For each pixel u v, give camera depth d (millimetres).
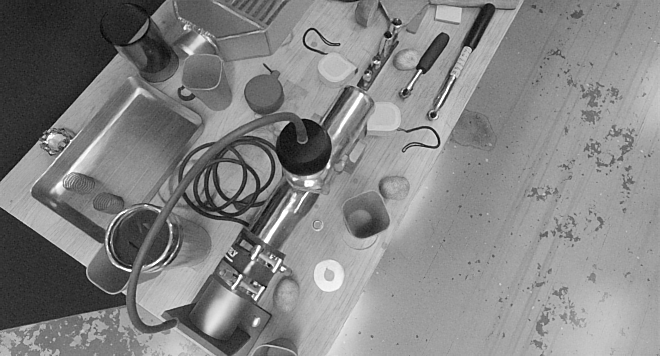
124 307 1390
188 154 622
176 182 615
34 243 771
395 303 1416
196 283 571
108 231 419
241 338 509
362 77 669
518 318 1409
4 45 522
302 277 577
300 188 477
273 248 476
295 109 657
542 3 1826
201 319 450
